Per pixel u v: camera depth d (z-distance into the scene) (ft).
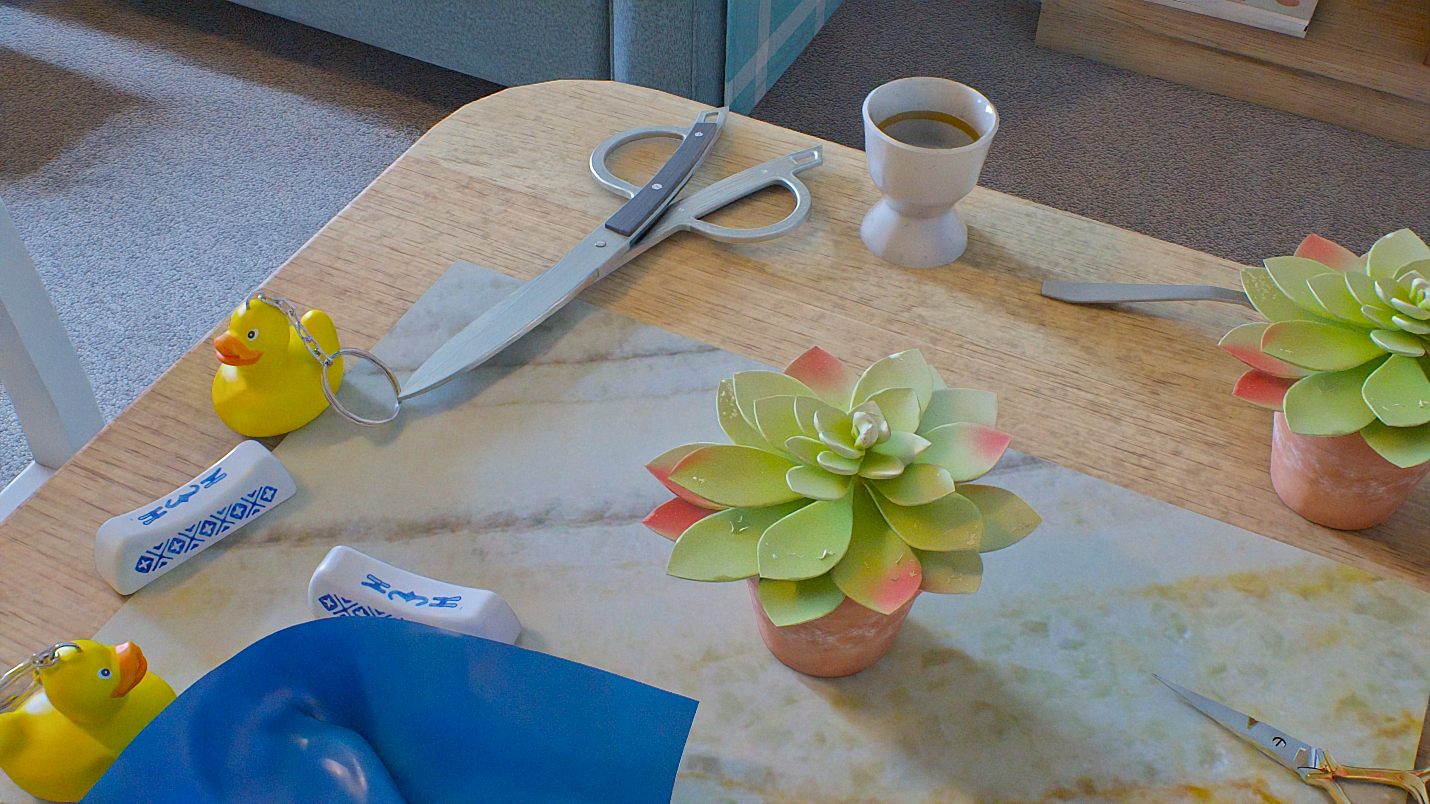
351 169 6.255
